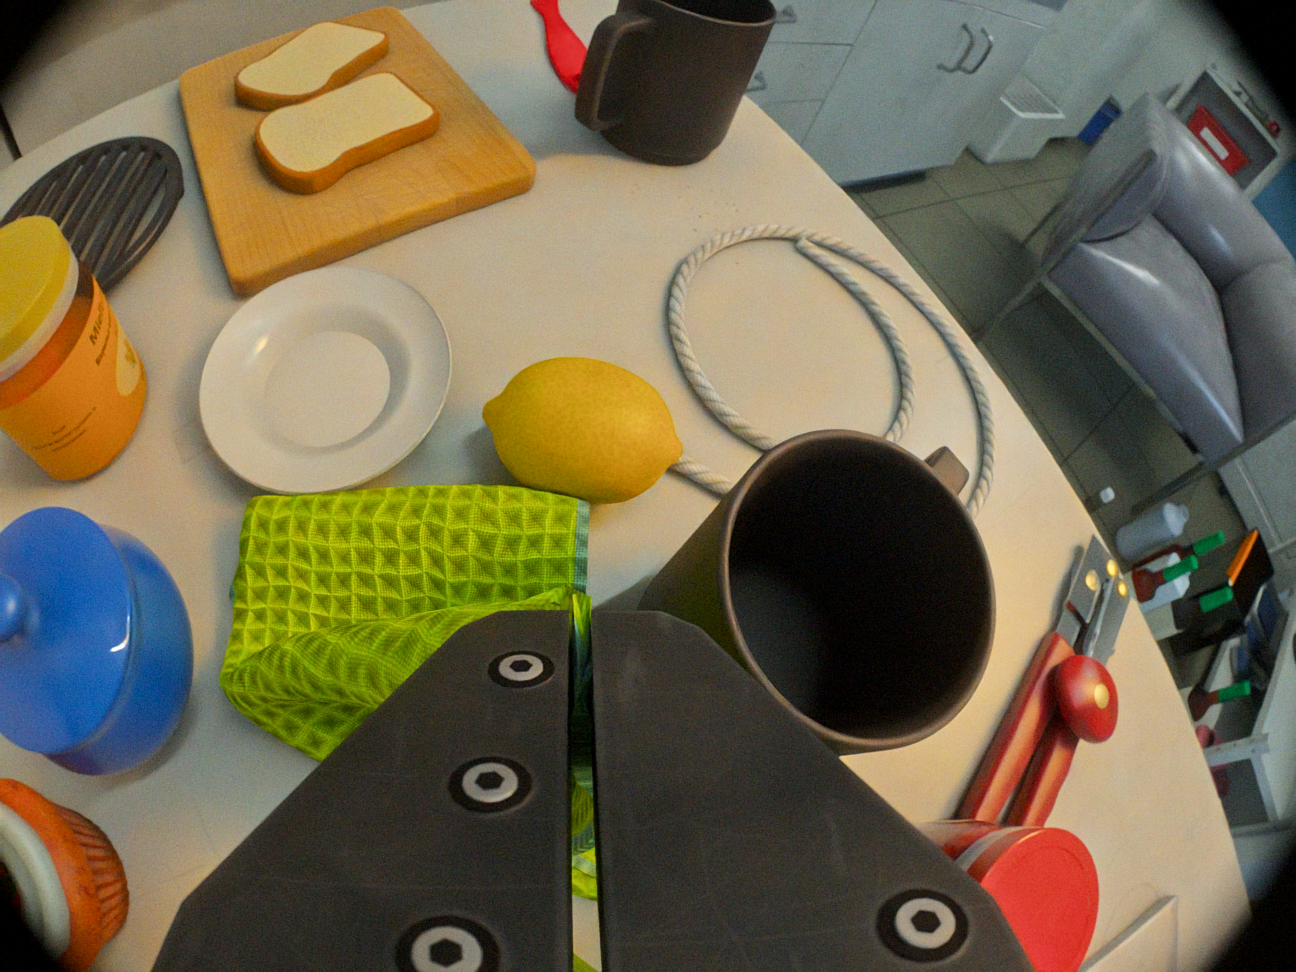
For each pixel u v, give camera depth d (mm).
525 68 386
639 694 76
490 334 291
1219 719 1144
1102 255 1107
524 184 323
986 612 167
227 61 319
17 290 143
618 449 226
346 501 220
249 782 193
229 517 230
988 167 1964
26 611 125
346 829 52
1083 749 274
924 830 198
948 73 1217
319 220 278
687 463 278
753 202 371
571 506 228
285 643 153
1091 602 299
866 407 324
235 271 256
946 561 187
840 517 217
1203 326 1072
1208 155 1117
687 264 325
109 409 204
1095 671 257
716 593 151
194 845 176
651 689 77
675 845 53
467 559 220
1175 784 278
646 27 278
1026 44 1221
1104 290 1134
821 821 56
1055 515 330
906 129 1378
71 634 133
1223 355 1069
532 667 80
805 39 931
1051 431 1451
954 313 1525
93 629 138
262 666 151
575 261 319
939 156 1602
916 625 200
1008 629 292
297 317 259
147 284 260
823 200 390
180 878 169
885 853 51
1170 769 282
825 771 63
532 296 305
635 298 318
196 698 199
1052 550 319
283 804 53
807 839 54
